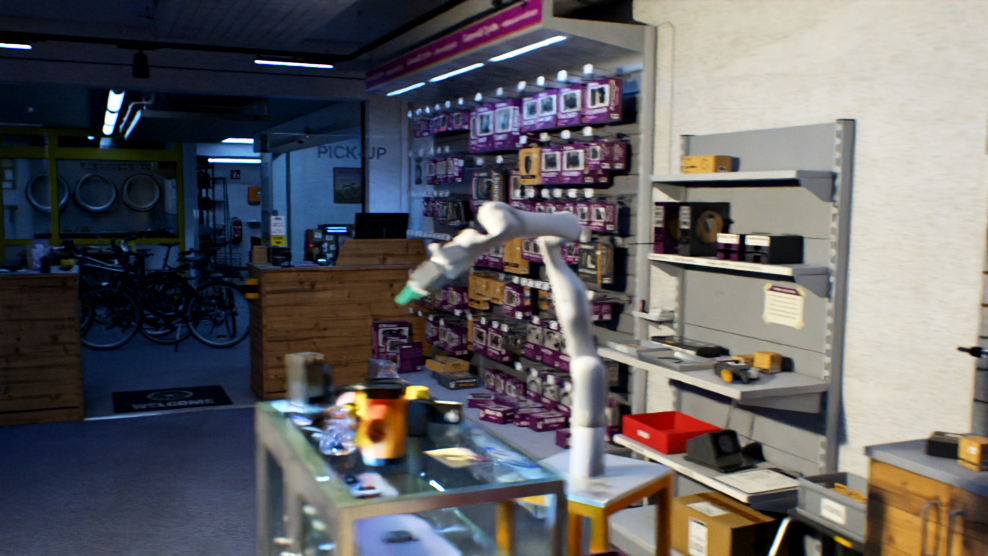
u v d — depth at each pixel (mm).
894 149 3177
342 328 7102
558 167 4893
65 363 6354
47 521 4450
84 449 5711
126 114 9897
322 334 7045
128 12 6509
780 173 3359
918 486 2581
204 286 9349
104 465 5378
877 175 3250
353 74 7700
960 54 2923
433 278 2263
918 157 3086
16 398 6257
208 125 9171
